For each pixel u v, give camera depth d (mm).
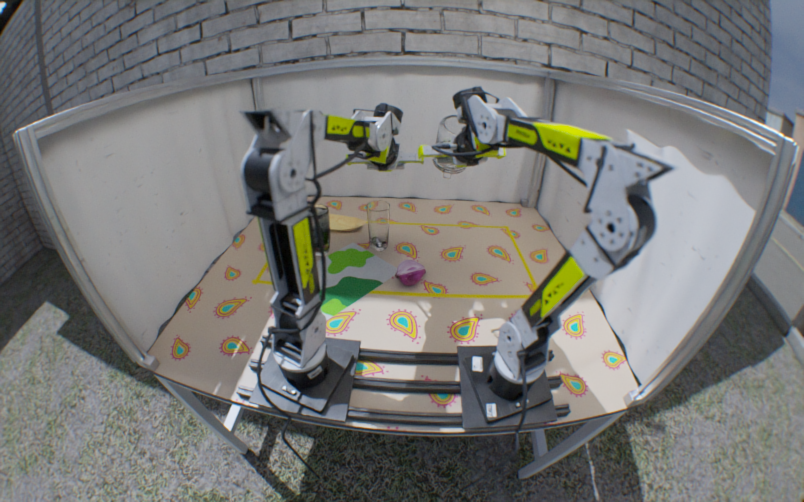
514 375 390
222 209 921
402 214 1104
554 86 861
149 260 607
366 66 972
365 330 641
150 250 614
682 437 541
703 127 253
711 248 253
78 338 1306
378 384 499
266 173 309
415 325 645
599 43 765
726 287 196
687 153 307
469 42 910
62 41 1002
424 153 551
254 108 1082
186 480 750
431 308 687
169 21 974
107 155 458
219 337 624
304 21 956
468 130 452
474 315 653
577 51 815
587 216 720
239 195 1023
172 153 669
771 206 107
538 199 1097
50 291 1681
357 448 944
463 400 446
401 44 962
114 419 909
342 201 1227
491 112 371
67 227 347
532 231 953
